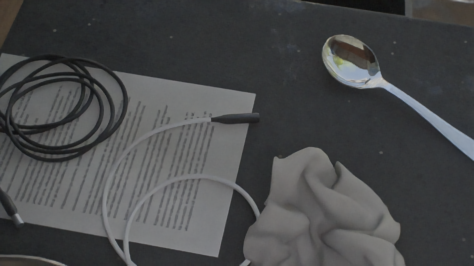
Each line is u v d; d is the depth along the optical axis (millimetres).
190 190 798
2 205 782
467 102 859
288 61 889
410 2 1306
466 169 813
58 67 882
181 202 790
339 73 872
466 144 826
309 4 936
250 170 811
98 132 835
